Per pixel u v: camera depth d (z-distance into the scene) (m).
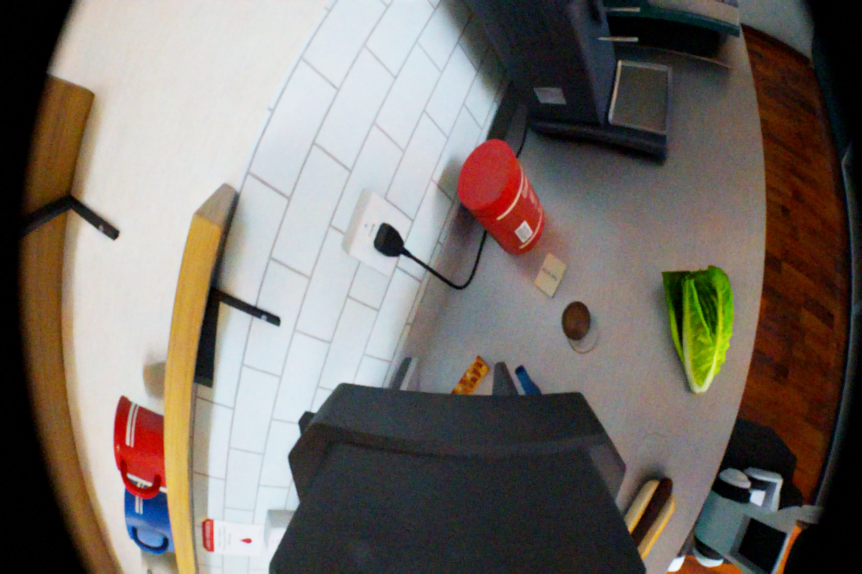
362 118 0.390
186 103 0.208
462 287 0.550
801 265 0.368
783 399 0.362
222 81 0.237
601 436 0.065
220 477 0.328
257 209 0.317
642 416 0.296
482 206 0.407
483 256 0.571
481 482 0.058
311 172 0.360
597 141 0.455
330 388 0.469
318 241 0.395
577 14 0.273
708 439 0.211
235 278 0.314
